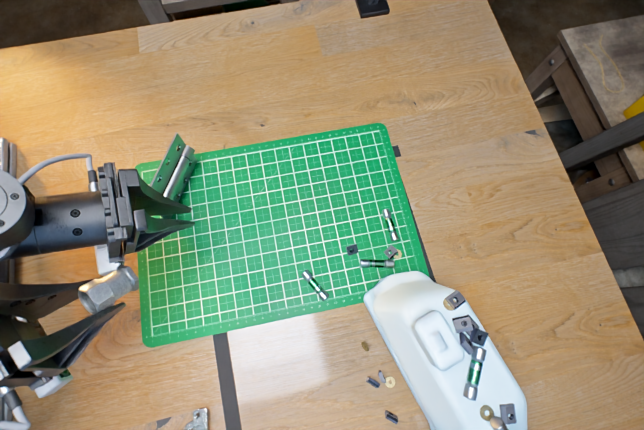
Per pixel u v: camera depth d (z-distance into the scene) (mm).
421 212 597
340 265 565
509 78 679
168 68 668
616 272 793
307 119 643
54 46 676
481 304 555
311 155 619
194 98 650
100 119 633
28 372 339
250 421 501
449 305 406
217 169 608
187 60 674
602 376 529
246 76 667
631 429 509
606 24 943
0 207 262
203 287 550
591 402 518
